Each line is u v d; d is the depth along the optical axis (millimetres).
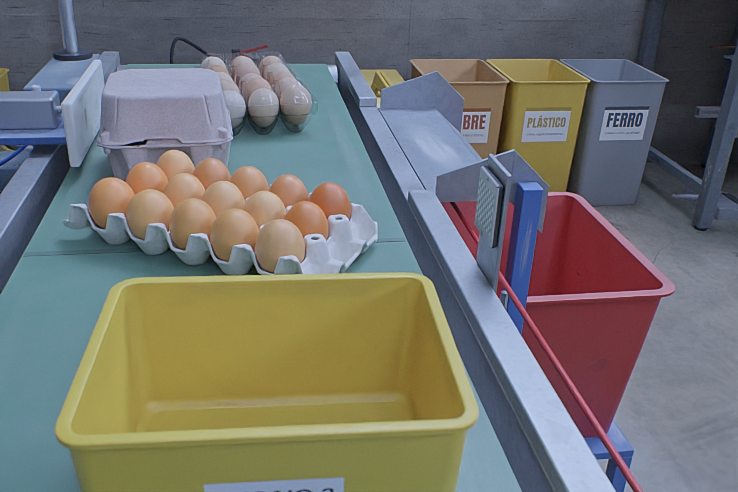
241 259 667
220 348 504
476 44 3005
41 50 2755
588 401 1113
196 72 927
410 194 853
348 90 1328
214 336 500
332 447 366
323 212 702
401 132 1101
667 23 3093
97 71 1003
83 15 2724
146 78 891
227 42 2847
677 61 3177
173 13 2770
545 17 3000
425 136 1088
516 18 2983
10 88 2798
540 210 908
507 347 580
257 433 353
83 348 580
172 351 501
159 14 2764
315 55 2923
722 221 2814
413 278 496
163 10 2759
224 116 869
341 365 520
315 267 670
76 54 1375
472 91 2598
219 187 720
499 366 562
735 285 2366
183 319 492
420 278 495
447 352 419
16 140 910
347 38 2913
